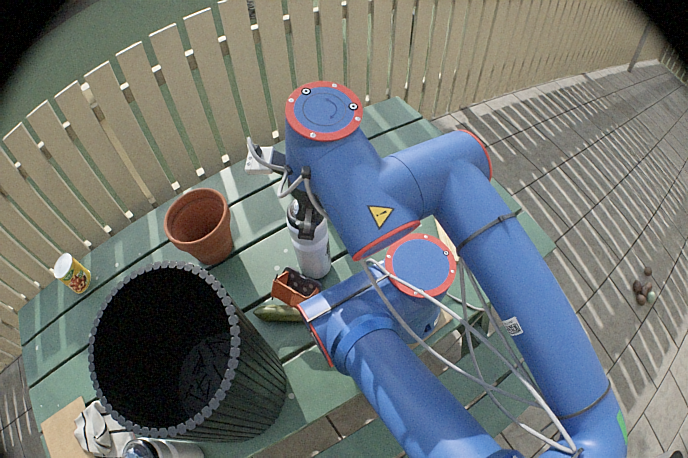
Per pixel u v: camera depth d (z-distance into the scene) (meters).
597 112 2.307
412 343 0.727
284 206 0.899
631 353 1.393
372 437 0.911
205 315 0.634
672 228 1.763
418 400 0.395
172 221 0.745
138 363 0.529
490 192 0.348
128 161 1.189
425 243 0.588
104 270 0.823
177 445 0.538
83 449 0.588
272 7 0.961
